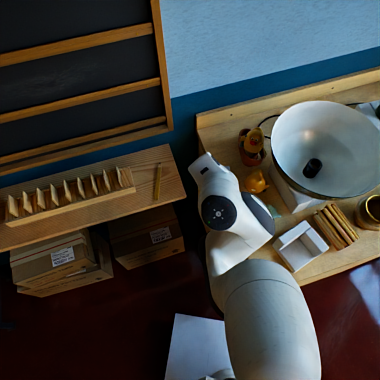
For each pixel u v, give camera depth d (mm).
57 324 1627
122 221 1547
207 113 1031
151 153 1115
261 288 361
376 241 895
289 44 890
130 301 1674
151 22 665
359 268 1737
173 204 1674
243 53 865
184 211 1810
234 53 854
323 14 831
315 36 894
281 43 876
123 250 1480
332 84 1101
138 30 671
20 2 565
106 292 1697
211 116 1043
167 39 747
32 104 775
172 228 1526
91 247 1517
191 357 915
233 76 934
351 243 823
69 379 1513
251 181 910
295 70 1000
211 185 591
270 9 764
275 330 307
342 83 1115
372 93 1152
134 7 639
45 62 685
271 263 415
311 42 910
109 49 707
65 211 1005
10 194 1048
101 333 1604
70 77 740
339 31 907
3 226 995
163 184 1057
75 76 742
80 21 629
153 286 1708
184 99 956
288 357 288
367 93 1152
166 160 1101
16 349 1576
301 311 340
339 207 945
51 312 1654
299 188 748
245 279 388
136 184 1059
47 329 1616
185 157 1271
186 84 902
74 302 1675
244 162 1006
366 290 1683
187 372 898
